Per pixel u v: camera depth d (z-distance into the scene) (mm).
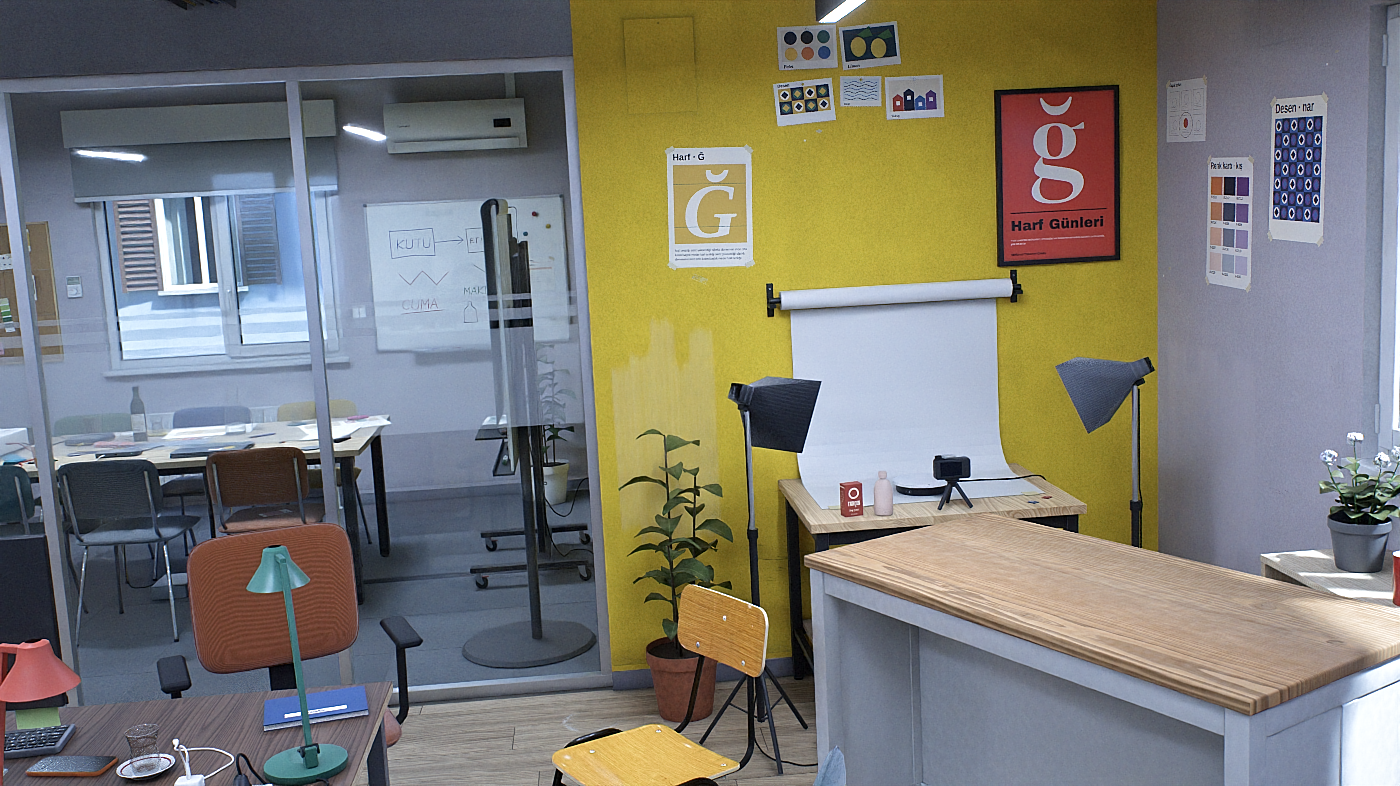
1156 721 2789
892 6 4647
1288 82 3903
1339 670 2354
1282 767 2312
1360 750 2447
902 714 3406
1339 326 3718
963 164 4748
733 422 4793
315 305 4626
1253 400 4228
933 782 3425
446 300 8088
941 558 3157
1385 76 3513
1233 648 2464
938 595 2873
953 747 3343
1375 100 3520
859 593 3102
